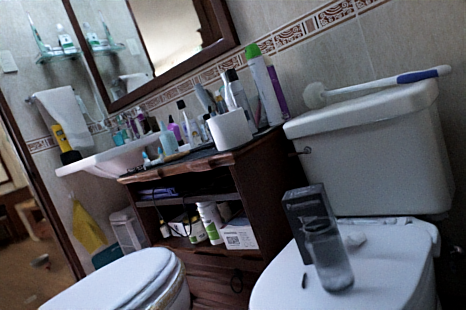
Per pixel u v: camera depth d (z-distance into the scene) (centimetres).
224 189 102.1
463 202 94.7
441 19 83.7
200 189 112.9
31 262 317.3
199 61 137.3
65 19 197.2
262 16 115.1
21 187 496.6
